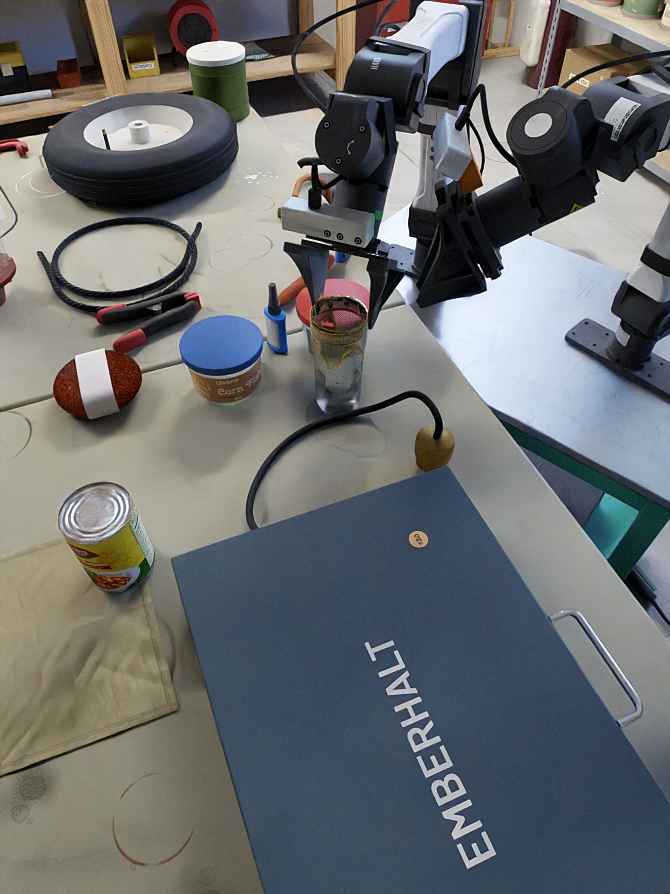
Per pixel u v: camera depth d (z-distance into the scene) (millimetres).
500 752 485
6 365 906
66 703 593
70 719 583
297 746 490
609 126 541
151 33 3033
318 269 730
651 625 640
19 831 524
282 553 603
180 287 1023
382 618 559
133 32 3140
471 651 538
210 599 572
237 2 3216
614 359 981
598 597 662
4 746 567
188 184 1174
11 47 2783
